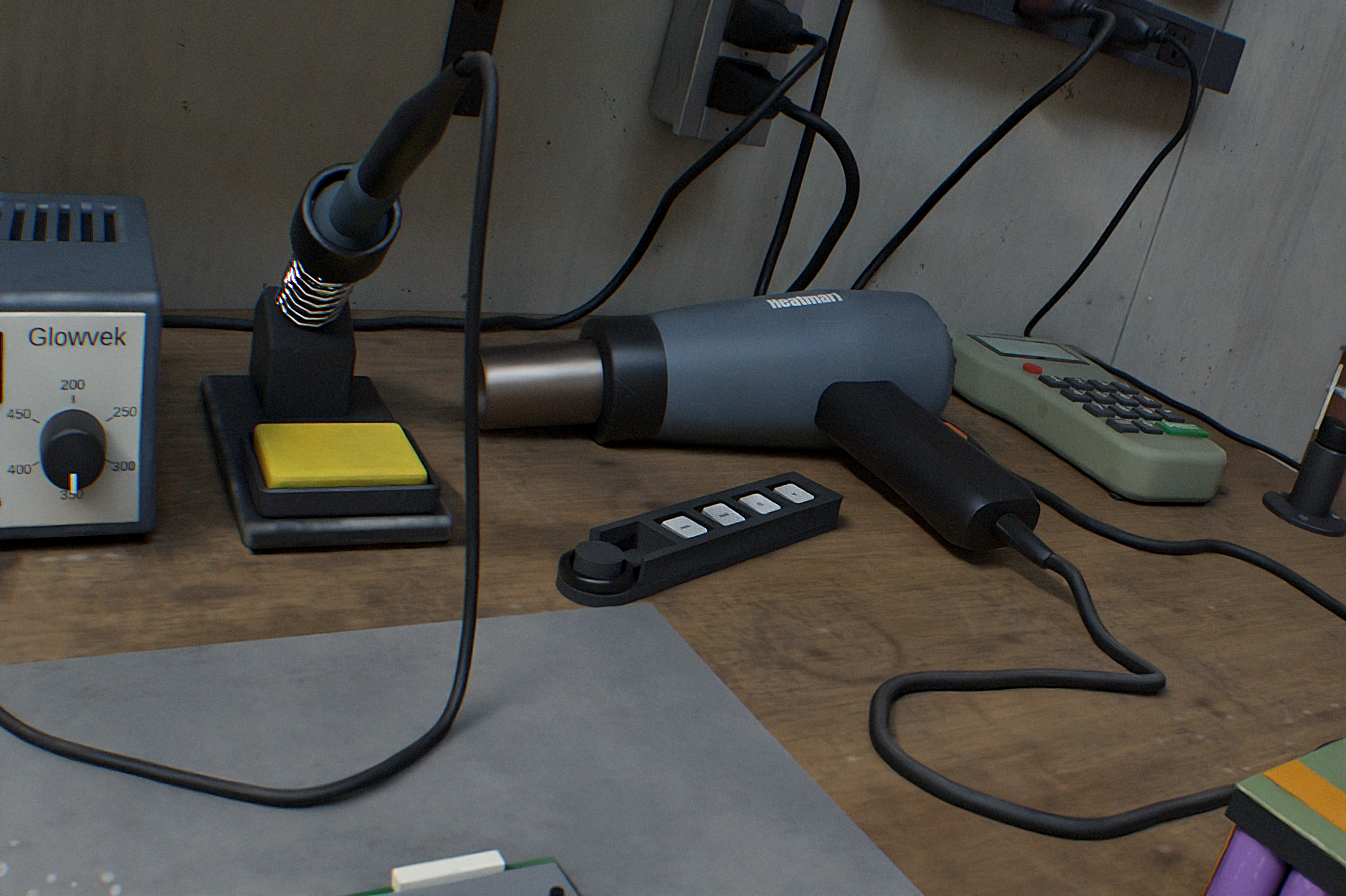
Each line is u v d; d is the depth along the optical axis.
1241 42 0.981
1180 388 1.221
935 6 0.838
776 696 0.460
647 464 0.607
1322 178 1.201
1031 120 0.944
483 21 0.647
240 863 0.297
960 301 0.992
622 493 0.570
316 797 0.323
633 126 0.746
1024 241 1.003
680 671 0.449
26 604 0.357
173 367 0.545
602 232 0.770
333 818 0.325
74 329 0.354
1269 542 0.777
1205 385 1.244
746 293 0.864
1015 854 0.418
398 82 0.637
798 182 0.805
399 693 0.385
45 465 0.354
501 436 0.586
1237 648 0.620
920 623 0.545
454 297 0.727
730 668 0.467
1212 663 0.596
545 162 0.721
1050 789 0.459
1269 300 1.243
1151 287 1.124
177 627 0.377
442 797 0.349
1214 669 0.591
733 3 0.691
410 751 0.354
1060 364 0.859
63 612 0.361
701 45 0.694
